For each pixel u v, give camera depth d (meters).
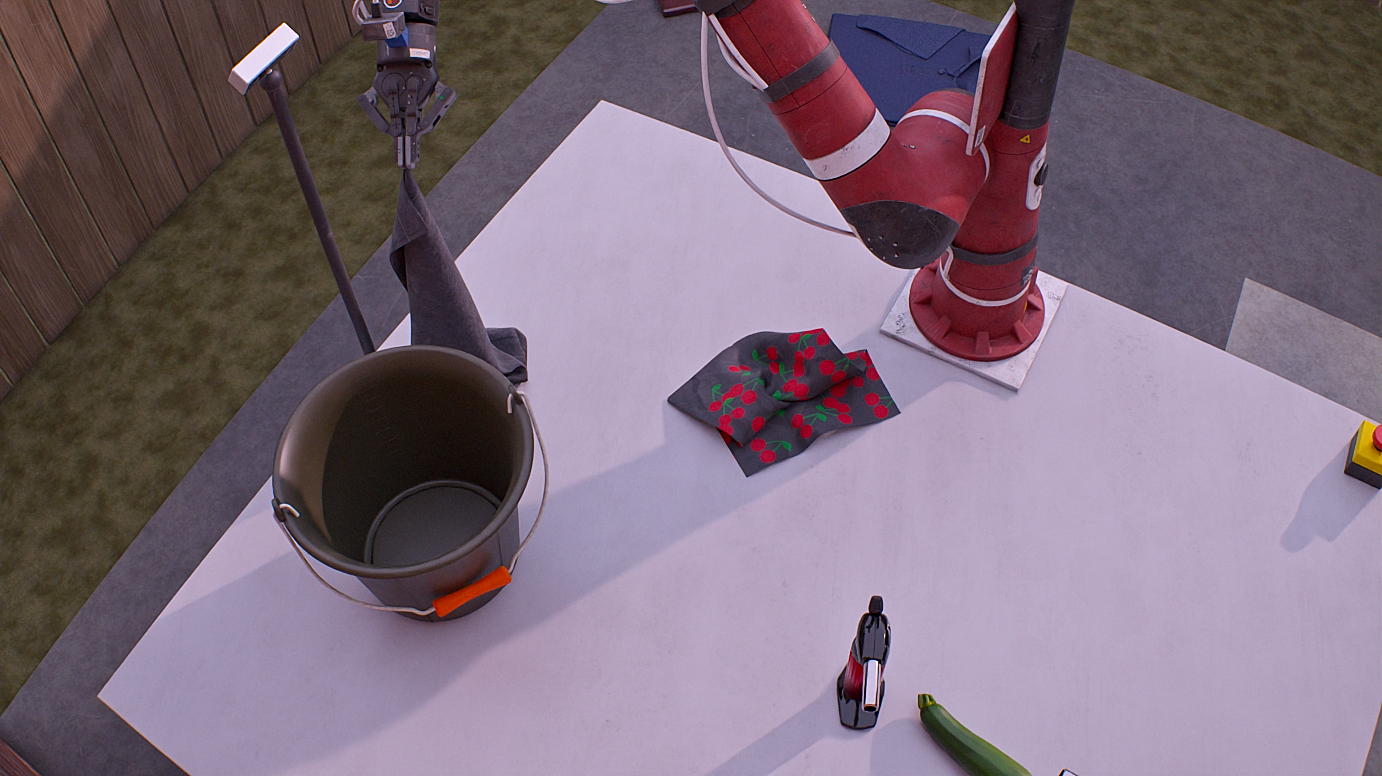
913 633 1.477
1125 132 3.162
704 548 1.564
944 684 1.433
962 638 1.469
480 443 1.553
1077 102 3.239
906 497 1.596
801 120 1.339
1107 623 1.467
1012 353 1.707
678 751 1.398
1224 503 1.560
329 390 1.454
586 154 2.012
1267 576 1.487
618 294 1.826
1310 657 1.410
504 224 1.923
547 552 1.569
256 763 1.394
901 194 1.381
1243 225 2.944
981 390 1.694
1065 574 1.513
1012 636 1.466
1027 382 1.699
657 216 1.919
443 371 1.482
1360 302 2.775
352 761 1.397
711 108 1.360
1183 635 1.447
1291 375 2.650
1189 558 1.514
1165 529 1.543
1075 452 1.624
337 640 1.498
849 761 1.380
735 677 1.454
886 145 1.365
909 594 1.510
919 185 1.391
